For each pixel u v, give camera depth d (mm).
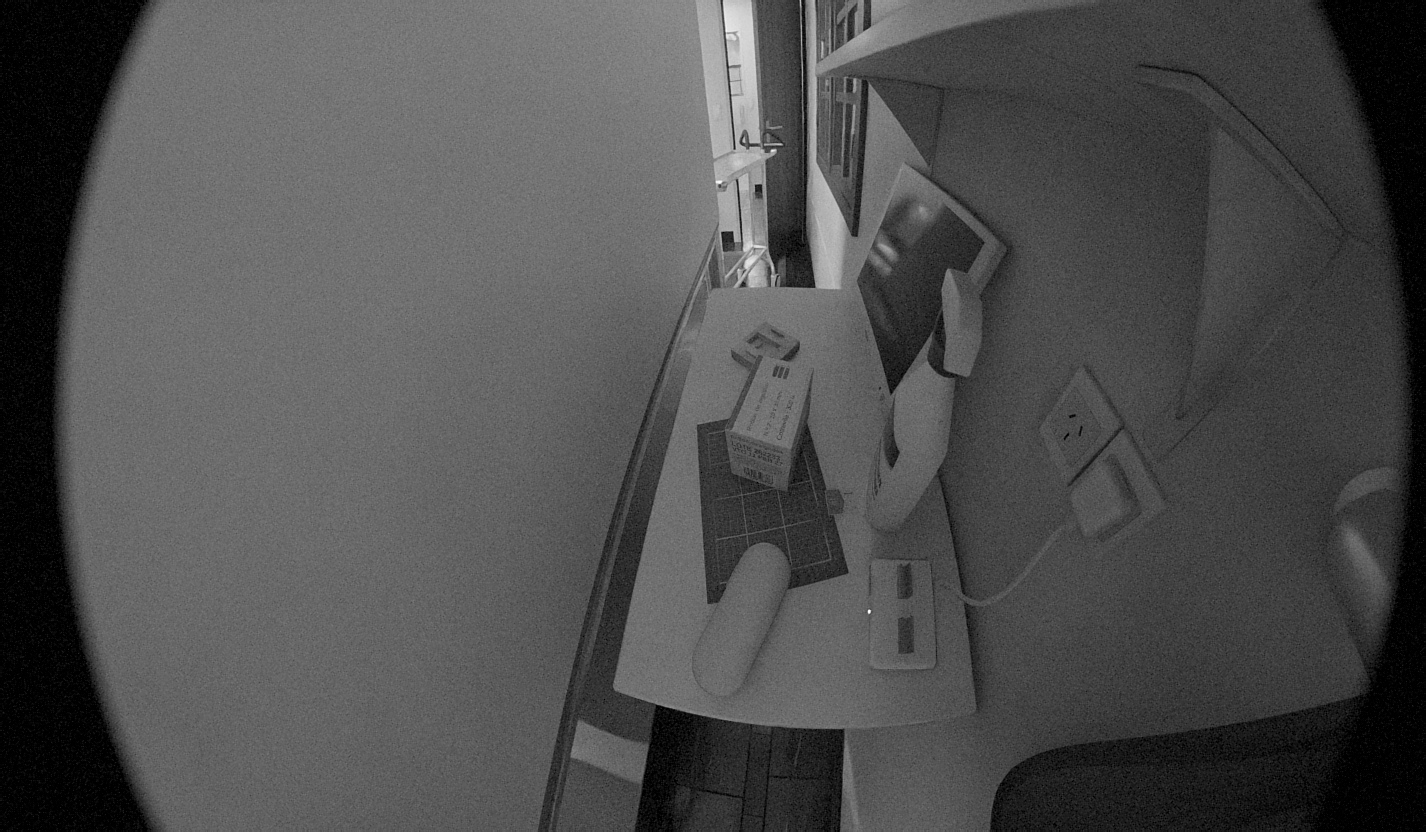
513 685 225
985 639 251
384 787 80
